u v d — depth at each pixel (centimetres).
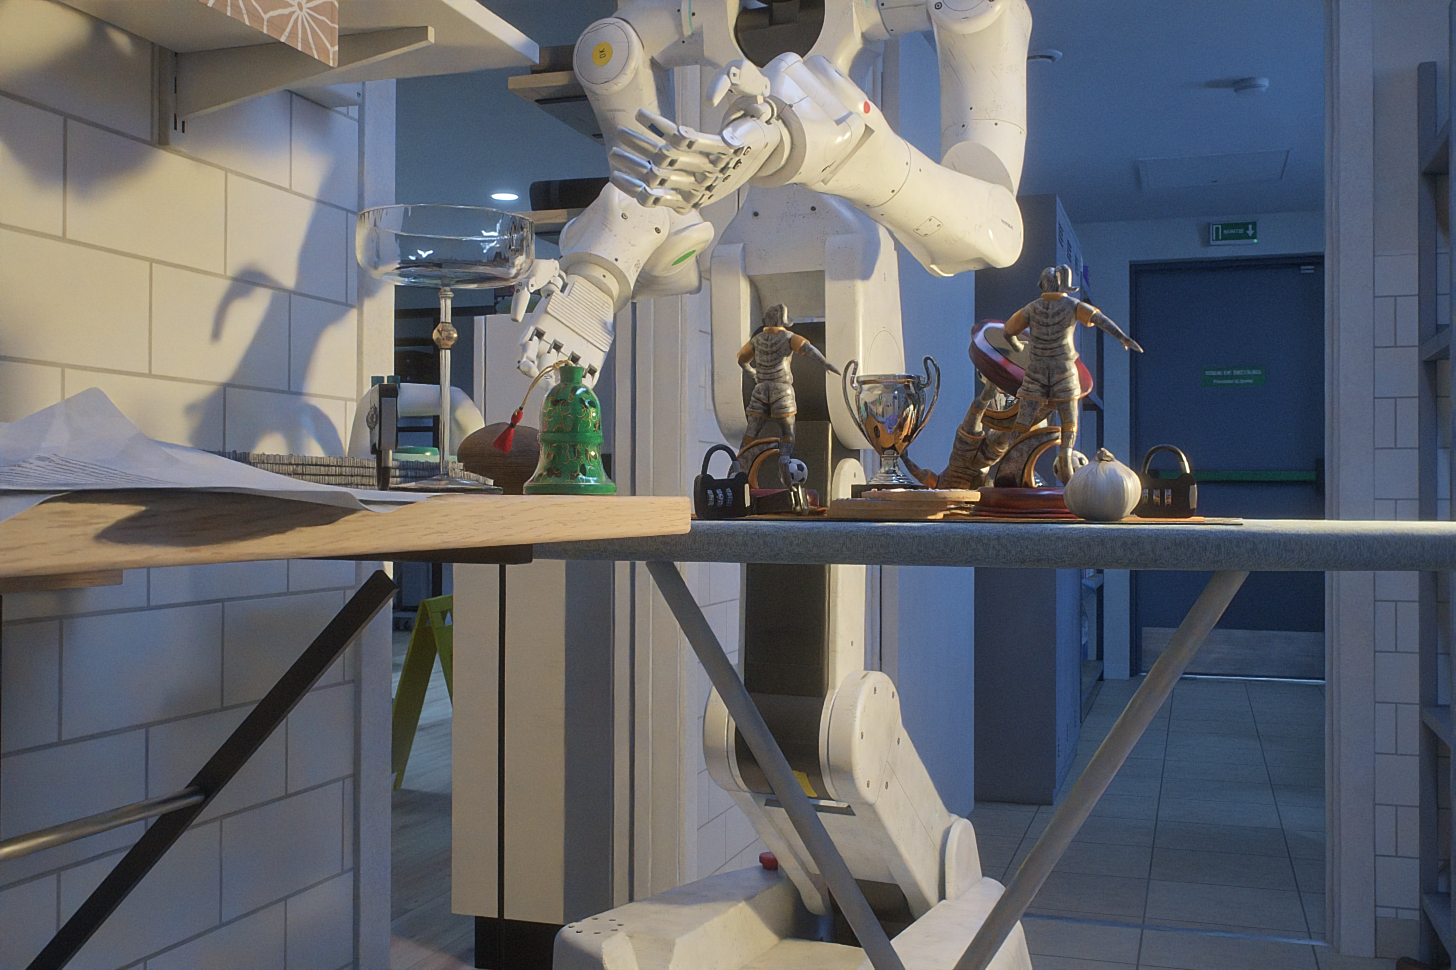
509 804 273.0
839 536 102.0
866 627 316.2
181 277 128.0
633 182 110.2
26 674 111.0
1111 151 580.2
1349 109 285.9
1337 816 286.1
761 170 120.1
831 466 168.4
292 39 92.1
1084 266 680.0
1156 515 109.2
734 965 181.9
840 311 165.9
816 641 167.6
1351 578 284.8
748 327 173.5
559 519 80.1
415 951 284.8
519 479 121.0
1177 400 732.4
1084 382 113.1
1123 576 722.4
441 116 490.9
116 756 120.2
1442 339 255.8
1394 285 283.8
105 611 119.0
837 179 134.0
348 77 132.5
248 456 76.0
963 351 399.7
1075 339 489.3
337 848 151.1
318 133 147.9
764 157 117.4
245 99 123.8
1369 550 95.3
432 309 844.2
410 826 393.2
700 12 171.8
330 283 149.9
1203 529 95.4
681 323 252.6
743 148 110.9
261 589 138.9
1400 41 284.3
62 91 114.6
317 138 147.7
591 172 574.4
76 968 115.9
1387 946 282.2
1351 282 285.4
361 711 153.9
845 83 128.2
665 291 172.2
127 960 121.5
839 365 166.1
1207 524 96.5
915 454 343.0
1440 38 282.1
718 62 171.6
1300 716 599.8
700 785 261.4
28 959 111.2
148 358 123.9
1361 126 285.2
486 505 71.9
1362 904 283.4
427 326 956.8
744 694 120.2
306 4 93.4
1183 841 379.0
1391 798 282.8
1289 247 700.2
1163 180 629.7
